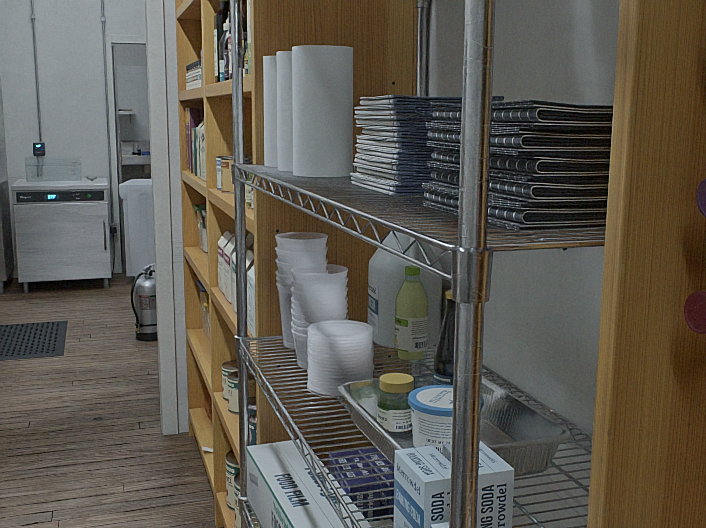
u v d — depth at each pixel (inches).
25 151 283.92
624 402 26.22
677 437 27.13
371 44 75.39
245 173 71.41
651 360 26.25
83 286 276.69
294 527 60.55
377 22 75.19
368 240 36.50
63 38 281.26
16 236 259.92
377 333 71.43
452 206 37.81
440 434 47.08
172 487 129.04
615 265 25.48
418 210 38.06
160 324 145.90
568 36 52.75
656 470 27.11
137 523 117.69
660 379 26.49
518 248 28.58
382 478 72.02
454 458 28.54
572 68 52.49
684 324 26.40
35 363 192.00
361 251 78.66
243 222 72.16
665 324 26.17
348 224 77.78
